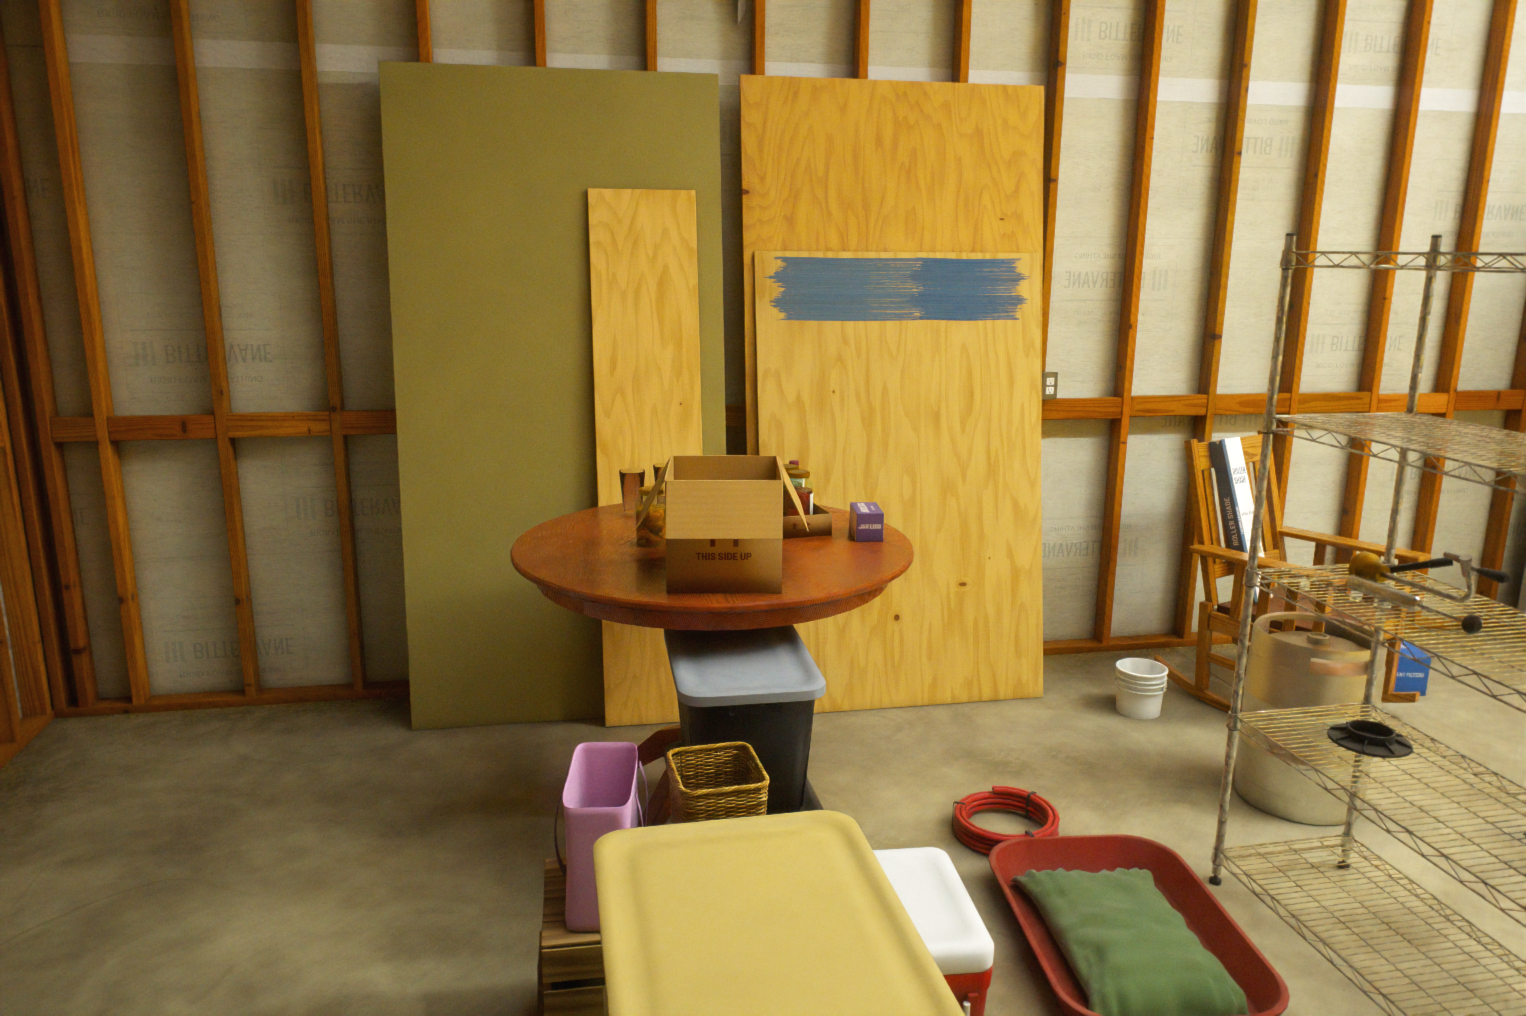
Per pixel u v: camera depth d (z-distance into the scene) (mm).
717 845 2069
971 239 4311
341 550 4327
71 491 4093
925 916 2499
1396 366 5013
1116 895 2935
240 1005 2623
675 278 4093
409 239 3935
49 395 3958
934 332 4294
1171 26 4456
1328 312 4885
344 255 4079
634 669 4155
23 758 3864
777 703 2643
